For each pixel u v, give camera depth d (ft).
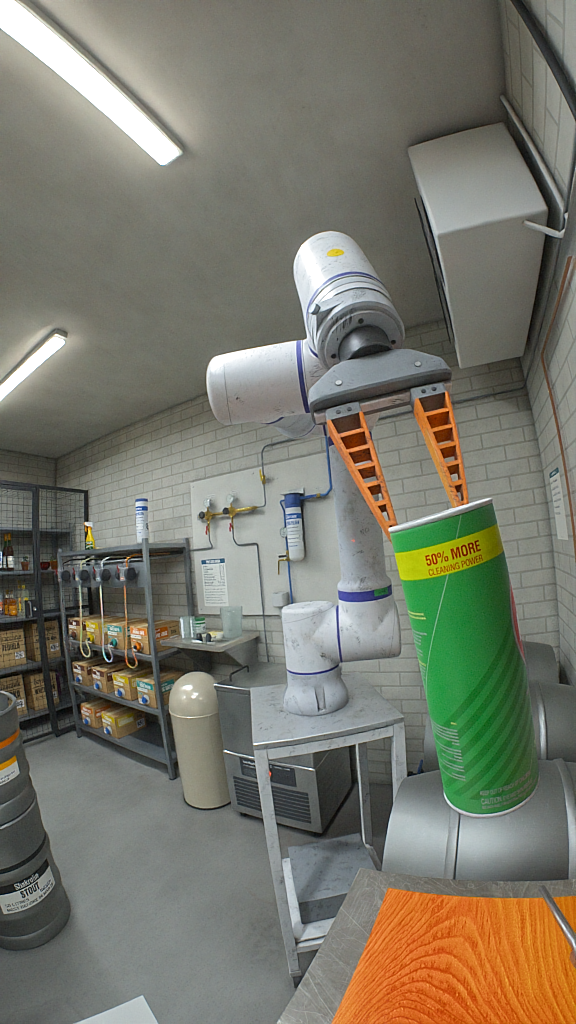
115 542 9.753
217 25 1.731
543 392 4.555
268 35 1.872
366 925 1.012
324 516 7.044
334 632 3.277
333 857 3.305
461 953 0.792
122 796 5.827
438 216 2.704
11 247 3.325
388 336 1.173
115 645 7.568
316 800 4.828
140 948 2.585
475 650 0.597
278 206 3.746
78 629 8.398
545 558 5.373
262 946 2.804
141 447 9.543
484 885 1.091
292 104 2.523
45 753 7.051
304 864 3.226
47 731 8.254
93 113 2.195
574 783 1.682
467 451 6.069
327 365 1.253
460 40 1.865
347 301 1.103
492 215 2.503
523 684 0.605
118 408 8.645
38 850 2.826
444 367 1.020
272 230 4.111
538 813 1.583
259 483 7.723
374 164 3.241
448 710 0.622
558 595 5.105
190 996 2.060
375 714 3.014
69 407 8.047
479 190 2.554
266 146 2.947
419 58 2.075
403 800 2.097
